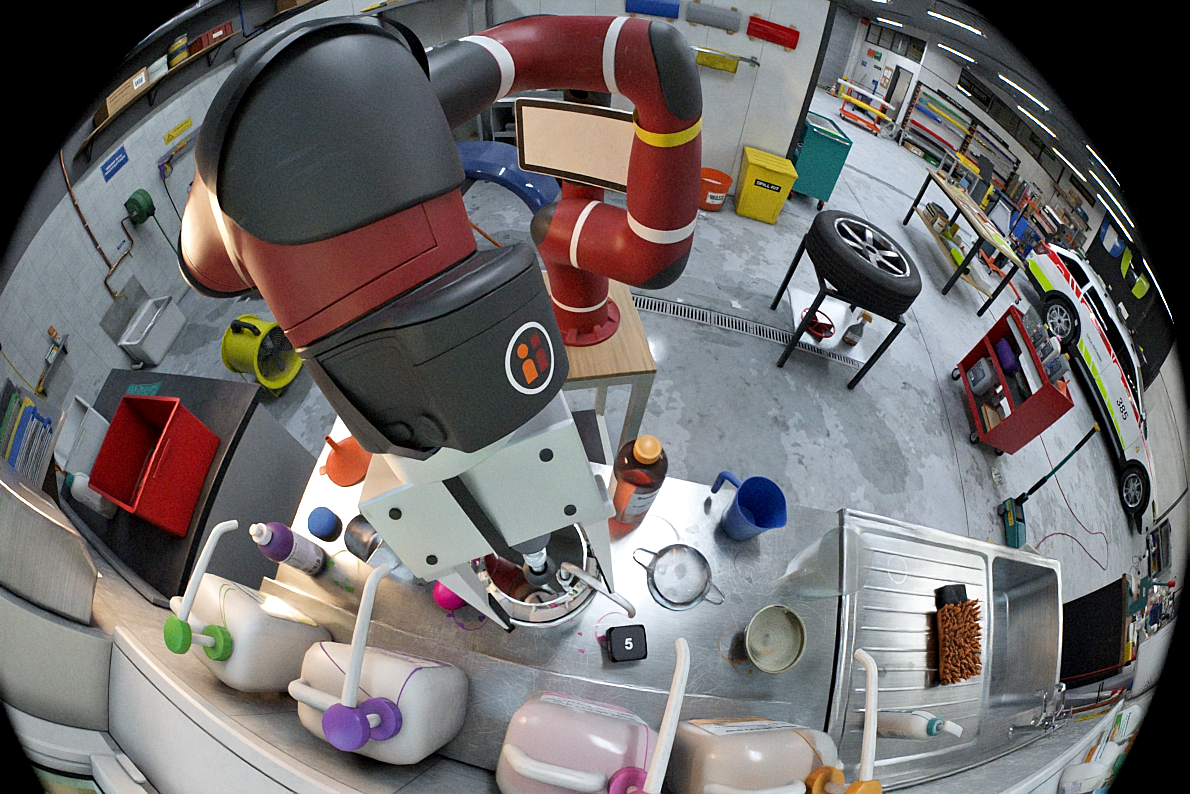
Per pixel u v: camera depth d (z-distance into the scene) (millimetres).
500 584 505
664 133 349
